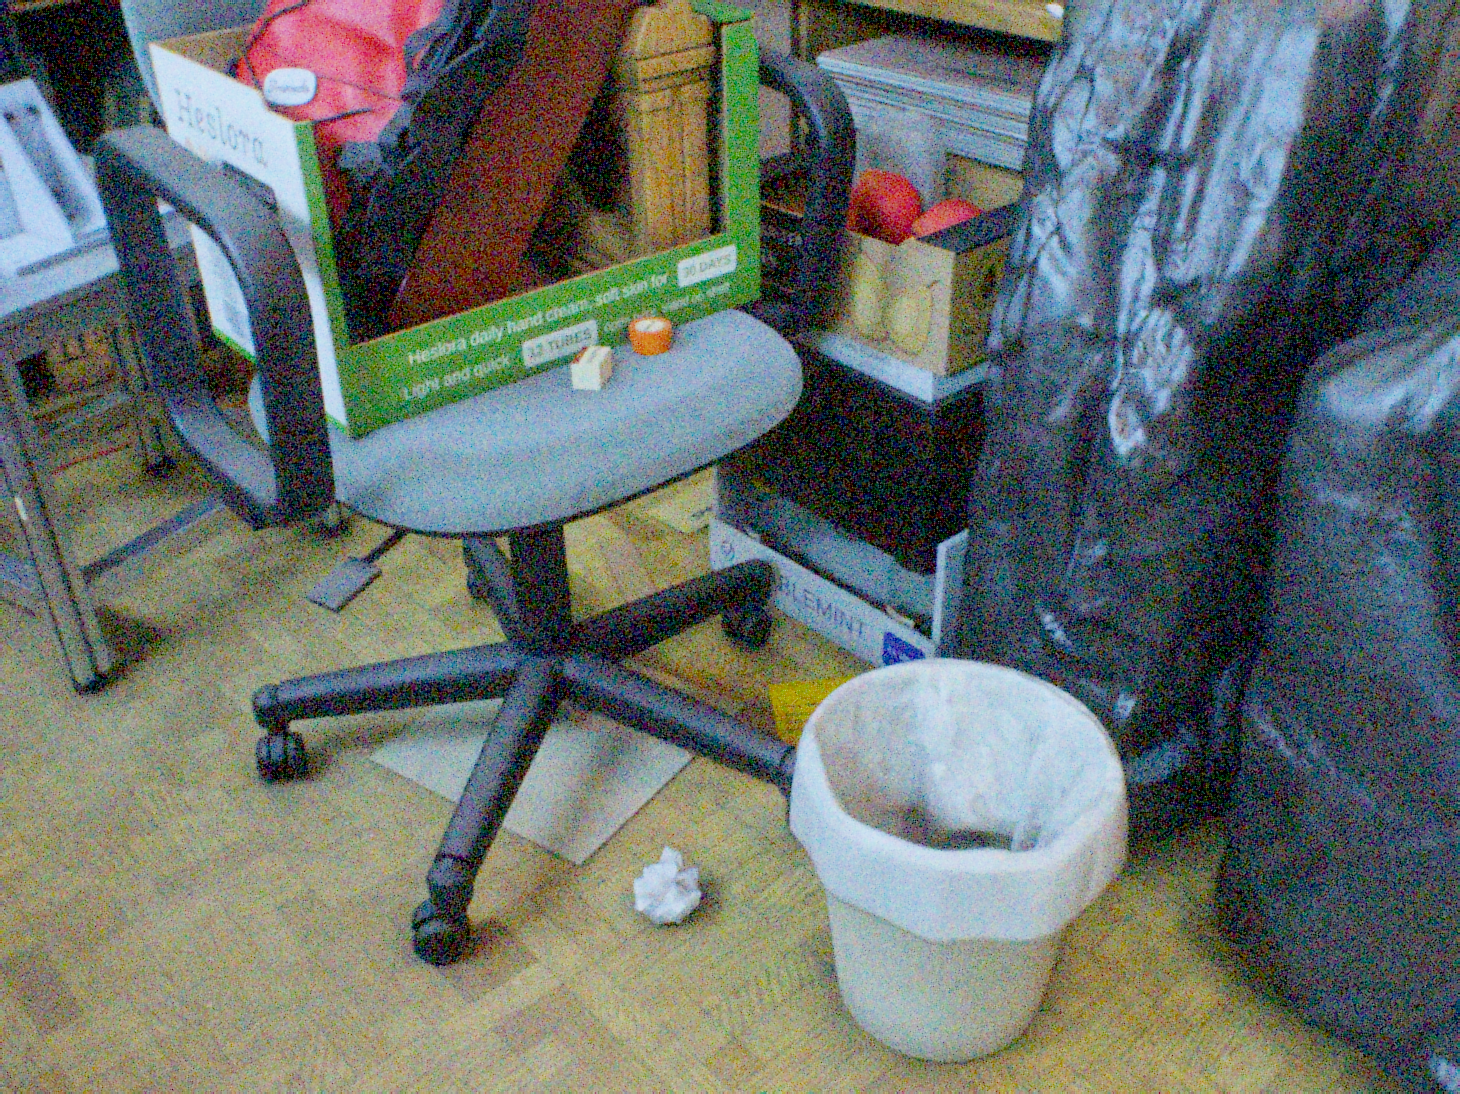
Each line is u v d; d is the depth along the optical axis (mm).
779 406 1257
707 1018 1257
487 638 1750
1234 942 1255
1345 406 973
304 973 1309
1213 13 1048
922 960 1125
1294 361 1181
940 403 1476
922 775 1273
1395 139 1101
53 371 2179
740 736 1409
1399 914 1085
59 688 1681
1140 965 1297
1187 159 1066
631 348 1292
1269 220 1042
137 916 1372
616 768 1537
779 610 1789
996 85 1615
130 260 1185
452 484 1116
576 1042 1238
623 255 1362
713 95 1322
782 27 1795
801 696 1641
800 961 1310
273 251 981
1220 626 1251
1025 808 1223
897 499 1559
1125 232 1133
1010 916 1058
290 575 1880
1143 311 1130
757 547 1776
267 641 1754
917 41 1803
